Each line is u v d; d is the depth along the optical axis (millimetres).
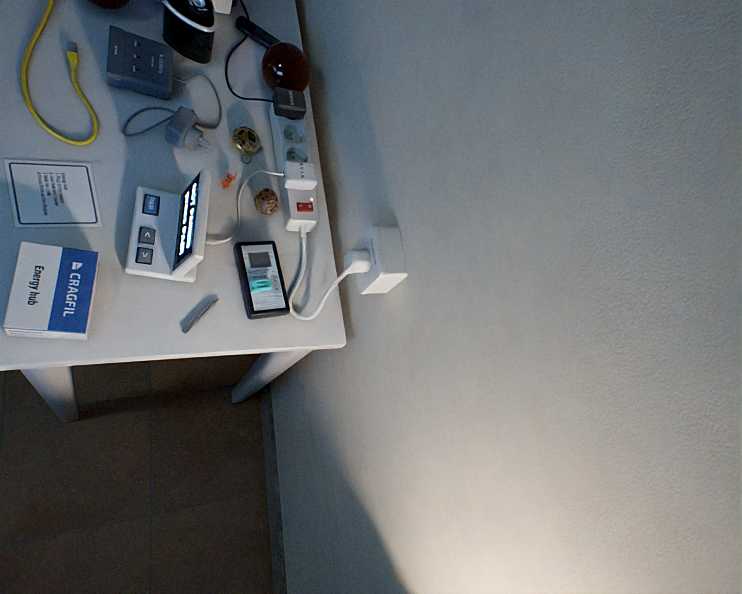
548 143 535
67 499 1357
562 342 521
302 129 1006
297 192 958
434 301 729
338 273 1048
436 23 715
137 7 992
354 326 981
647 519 450
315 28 1125
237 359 1623
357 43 940
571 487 518
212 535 1453
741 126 382
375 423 907
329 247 997
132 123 917
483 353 633
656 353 435
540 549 559
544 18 542
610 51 474
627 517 466
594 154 486
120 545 1369
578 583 517
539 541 560
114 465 1414
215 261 897
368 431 934
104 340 792
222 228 921
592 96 489
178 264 818
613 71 470
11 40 883
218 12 1054
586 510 504
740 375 383
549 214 534
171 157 926
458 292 676
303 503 1273
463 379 671
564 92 518
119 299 818
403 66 796
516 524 590
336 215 1050
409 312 792
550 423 539
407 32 784
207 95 994
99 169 870
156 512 1418
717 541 403
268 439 1519
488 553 637
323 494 1147
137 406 1476
